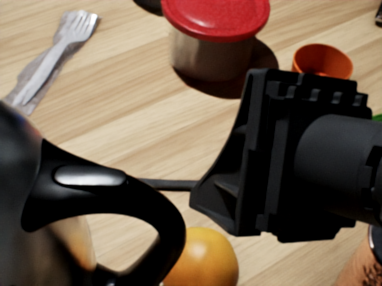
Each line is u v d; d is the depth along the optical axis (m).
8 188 0.331
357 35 0.824
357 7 0.865
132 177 0.364
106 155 0.655
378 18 0.829
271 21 0.829
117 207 0.350
